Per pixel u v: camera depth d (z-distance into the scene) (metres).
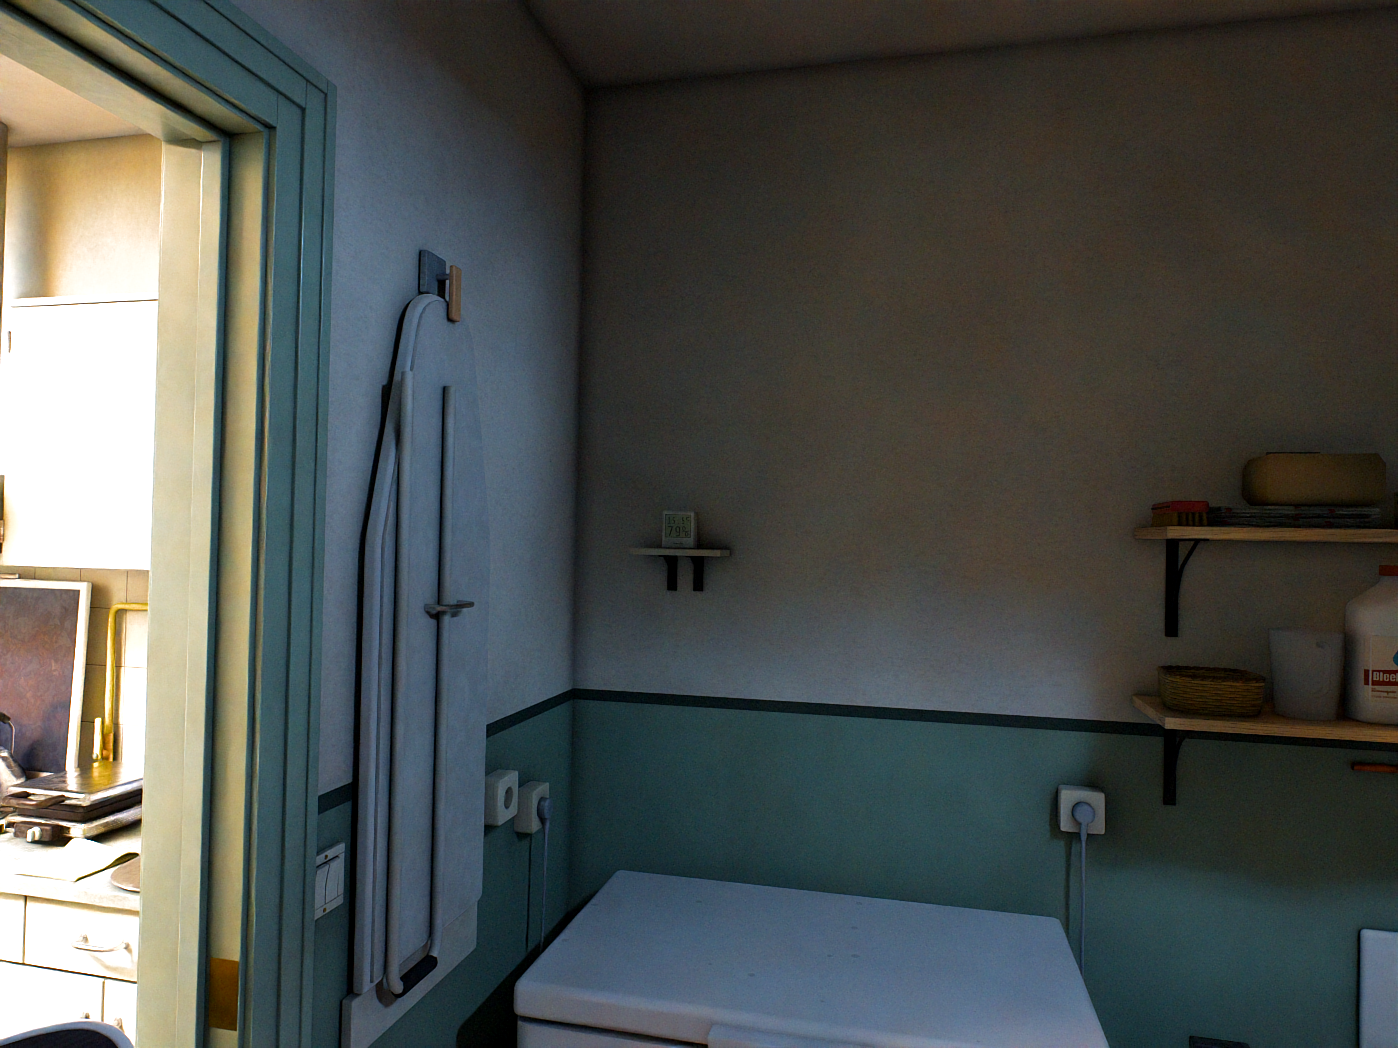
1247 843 1.731
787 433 1.954
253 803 1.051
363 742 1.234
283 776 1.090
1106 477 1.803
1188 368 1.773
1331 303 1.717
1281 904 1.715
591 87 2.073
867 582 1.908
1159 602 1.776
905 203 1.906
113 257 2.379
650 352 2.030
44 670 2.304
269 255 1.062
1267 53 1.752
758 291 1.975
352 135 1.223
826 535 1.930
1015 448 1.844
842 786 1.911
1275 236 1.742
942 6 1.734
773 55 1.921
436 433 1.373
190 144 1.081
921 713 1.876
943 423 1.879
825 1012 1.356
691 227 2.014
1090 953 1.791
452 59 1.481
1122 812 1.783
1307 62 1.736
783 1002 1.383
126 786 2.007
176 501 1.075
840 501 1.924
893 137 1.915
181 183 1.083
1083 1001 1.404
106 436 2.004
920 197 1.899
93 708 2.356
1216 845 1.743
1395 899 1.672
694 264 2.010
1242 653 1.740
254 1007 1.049
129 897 1.664
